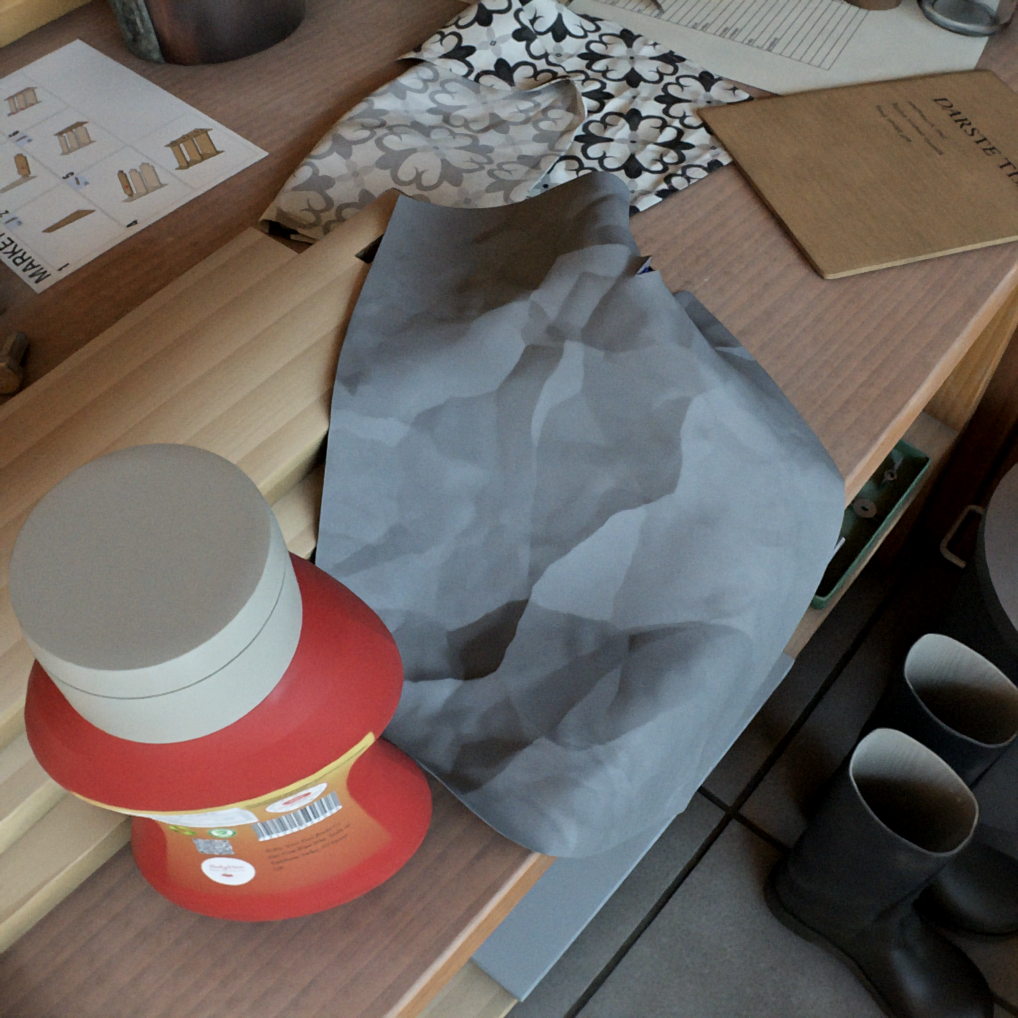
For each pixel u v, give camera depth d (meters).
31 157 0.564
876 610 1.397
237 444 0.382
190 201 0.538
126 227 0.524
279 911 0.295
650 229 0.528
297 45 0.634
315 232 0.517
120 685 0.179
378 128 0.553
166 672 0.180
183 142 0.570
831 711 1.303
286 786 0.228
